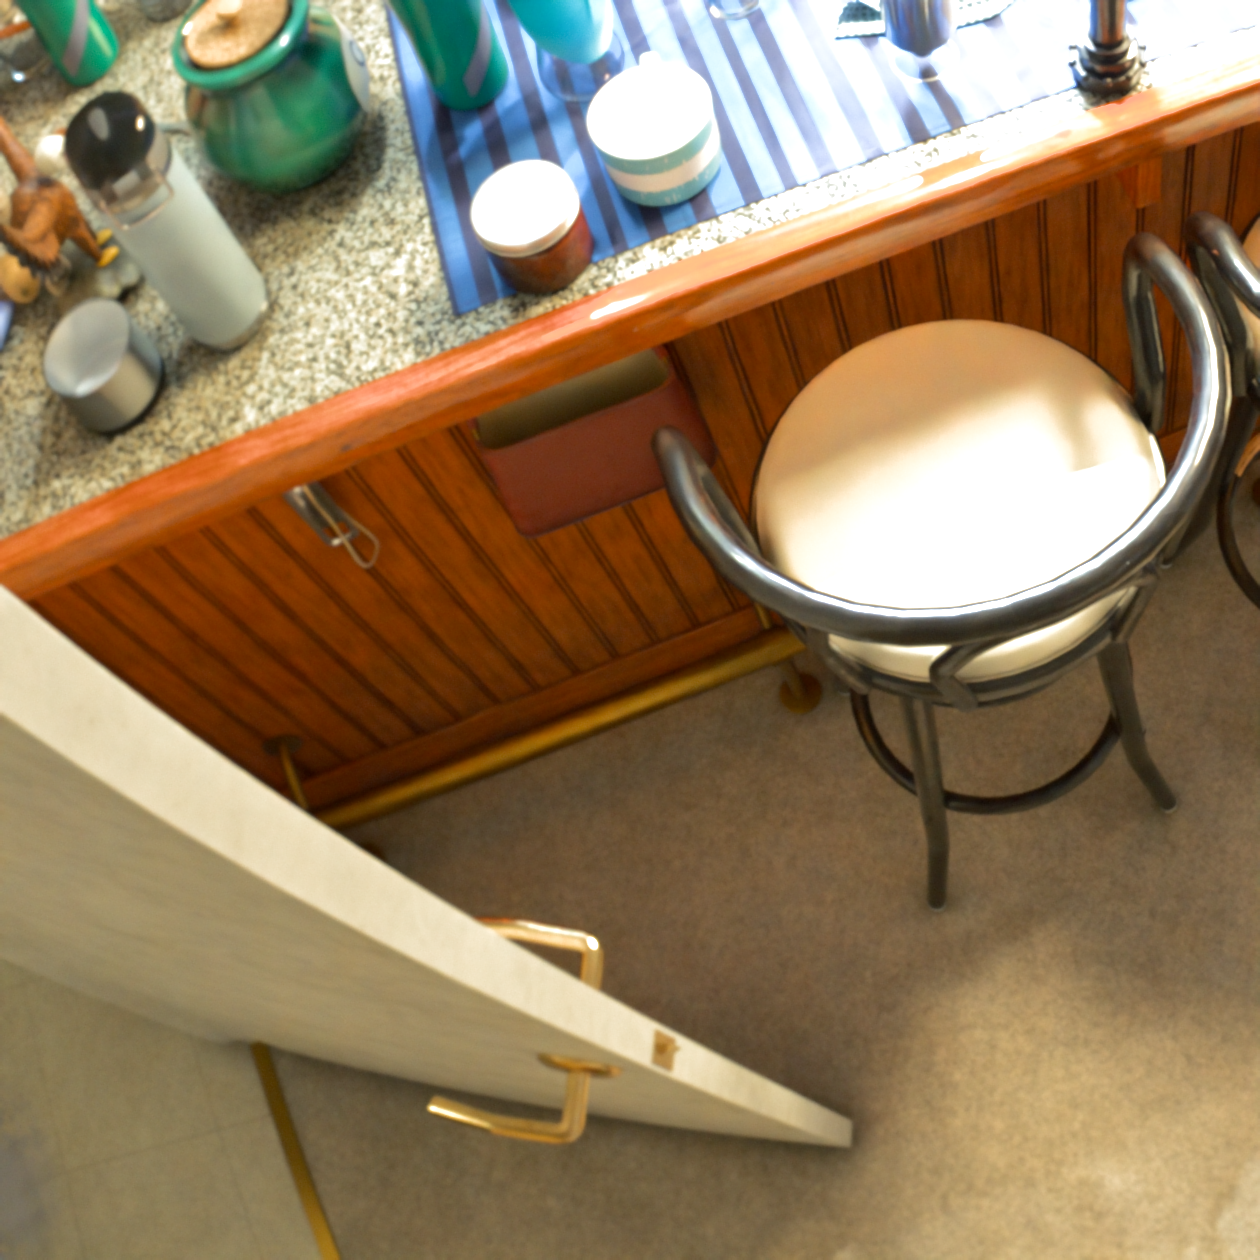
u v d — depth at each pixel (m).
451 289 1.194
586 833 1.969
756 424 1.748
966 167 1.266
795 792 2.016
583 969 1.023
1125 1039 1.841
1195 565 2.218
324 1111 1.713
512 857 1.944
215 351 1.157
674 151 1.190
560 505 1.531
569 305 1.185
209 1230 1.585
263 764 1.818
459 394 1.156
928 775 1.623
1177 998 1.872
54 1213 1.559
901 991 1.869
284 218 1.235
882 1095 1.791
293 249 1.217
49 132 1.295
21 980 1.748
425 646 1.781
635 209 1.241
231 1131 1.675
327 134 1.197
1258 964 1.898
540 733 1.840
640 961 1.874
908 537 1.353
